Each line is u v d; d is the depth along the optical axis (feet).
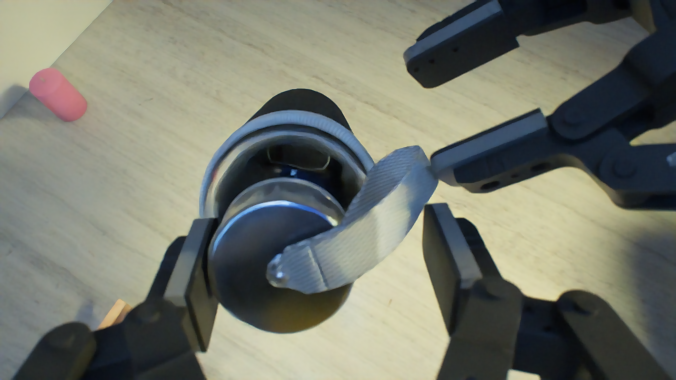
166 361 0.308
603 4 0.470
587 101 0.401
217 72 2.410
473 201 2.124
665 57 0.358
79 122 2.312
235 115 2.312
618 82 0.390
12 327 1.942
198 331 0.391
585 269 1.999
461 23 0.504
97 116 2.324
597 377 0.289
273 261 0.406
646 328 1.901
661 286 1.965
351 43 2.466
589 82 2.355
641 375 0.278
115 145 2.260
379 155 2.217
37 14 2.229
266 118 0.550
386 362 1.872
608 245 2.036
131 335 0.330
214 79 2.394
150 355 0.314
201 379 0.276
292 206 0.395
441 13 2.533
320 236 0.394
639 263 2.004
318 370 1.865
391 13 2.538
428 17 2.524
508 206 2.112
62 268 2.035
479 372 0.269
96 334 0.354
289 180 0.455
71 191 2.173
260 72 2.405
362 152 0.566
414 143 2.239
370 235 0.399
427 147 2.230
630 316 1.921
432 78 0.568
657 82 0.360
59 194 2.168
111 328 0.359
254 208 0.394
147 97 2.360
